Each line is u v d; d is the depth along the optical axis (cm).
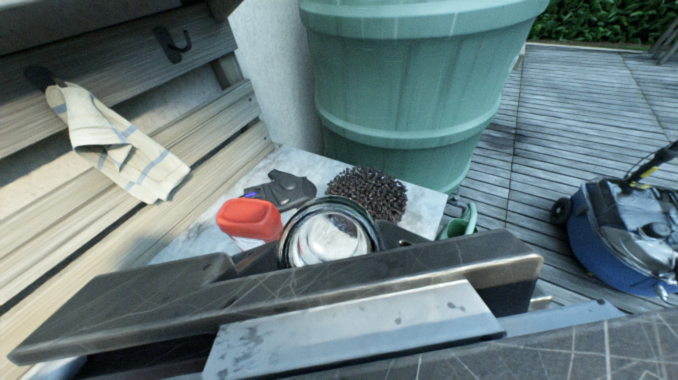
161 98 44.8
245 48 56.9
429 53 40.6
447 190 72.2
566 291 109.3
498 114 212.5
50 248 31.8
